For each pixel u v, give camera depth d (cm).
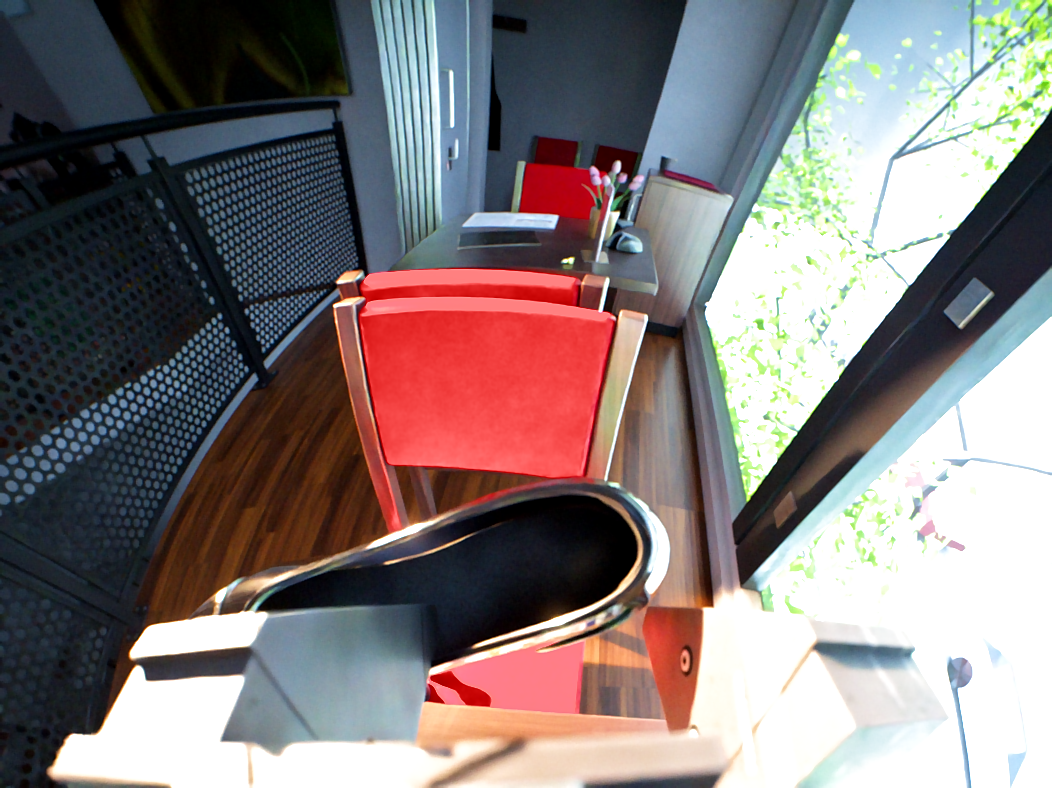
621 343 36.6
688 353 165.5
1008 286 25.9
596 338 35.4
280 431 94.0
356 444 104.8
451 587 14.0
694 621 9.7
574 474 54.7
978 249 27.1
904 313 46.2
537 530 13.5
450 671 57.0
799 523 88.2
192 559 74.2
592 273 59.2
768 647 6.6
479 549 13.5
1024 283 23.4
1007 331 31.5
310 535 93.7
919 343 45.6
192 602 73.0
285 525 90.7
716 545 130.6
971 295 31.7
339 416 104.3
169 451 157.1
